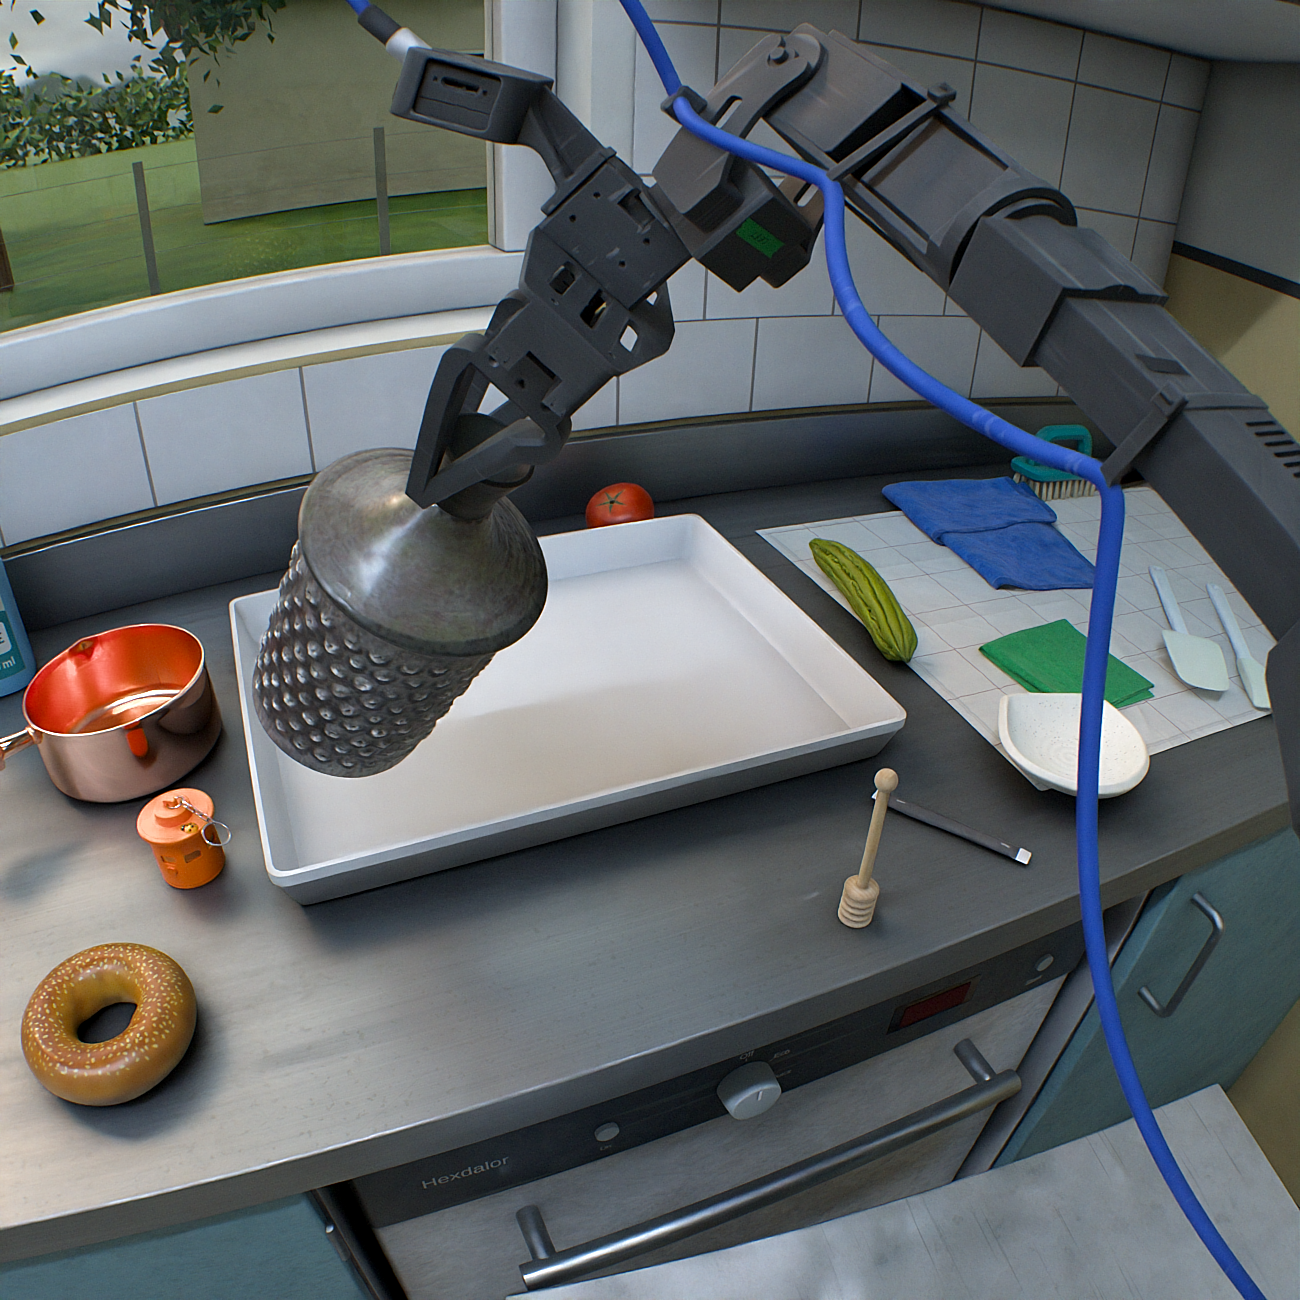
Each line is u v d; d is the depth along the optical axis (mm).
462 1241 659
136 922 544
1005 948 588
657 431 944
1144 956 730
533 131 280
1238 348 997
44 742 587
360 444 845
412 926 553
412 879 581
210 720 653
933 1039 748
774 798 646
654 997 521
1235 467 179
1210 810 649
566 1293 481
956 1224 513
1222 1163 532
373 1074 476
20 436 699
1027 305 212
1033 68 814
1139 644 820
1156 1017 855
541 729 689
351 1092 467
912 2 732
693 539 886
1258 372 982
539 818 574
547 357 279
